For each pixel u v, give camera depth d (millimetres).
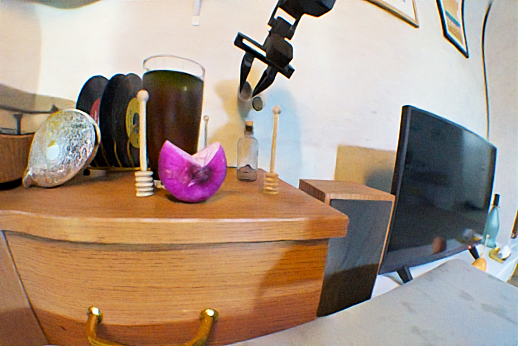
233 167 539
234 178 364
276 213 182
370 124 658
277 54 313
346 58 588
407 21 600
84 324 159
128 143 291
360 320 154
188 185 167
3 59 326
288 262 195
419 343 122
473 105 793
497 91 722
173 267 169
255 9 498
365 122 652
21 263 125
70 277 147
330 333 142
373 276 394
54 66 380
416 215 480
